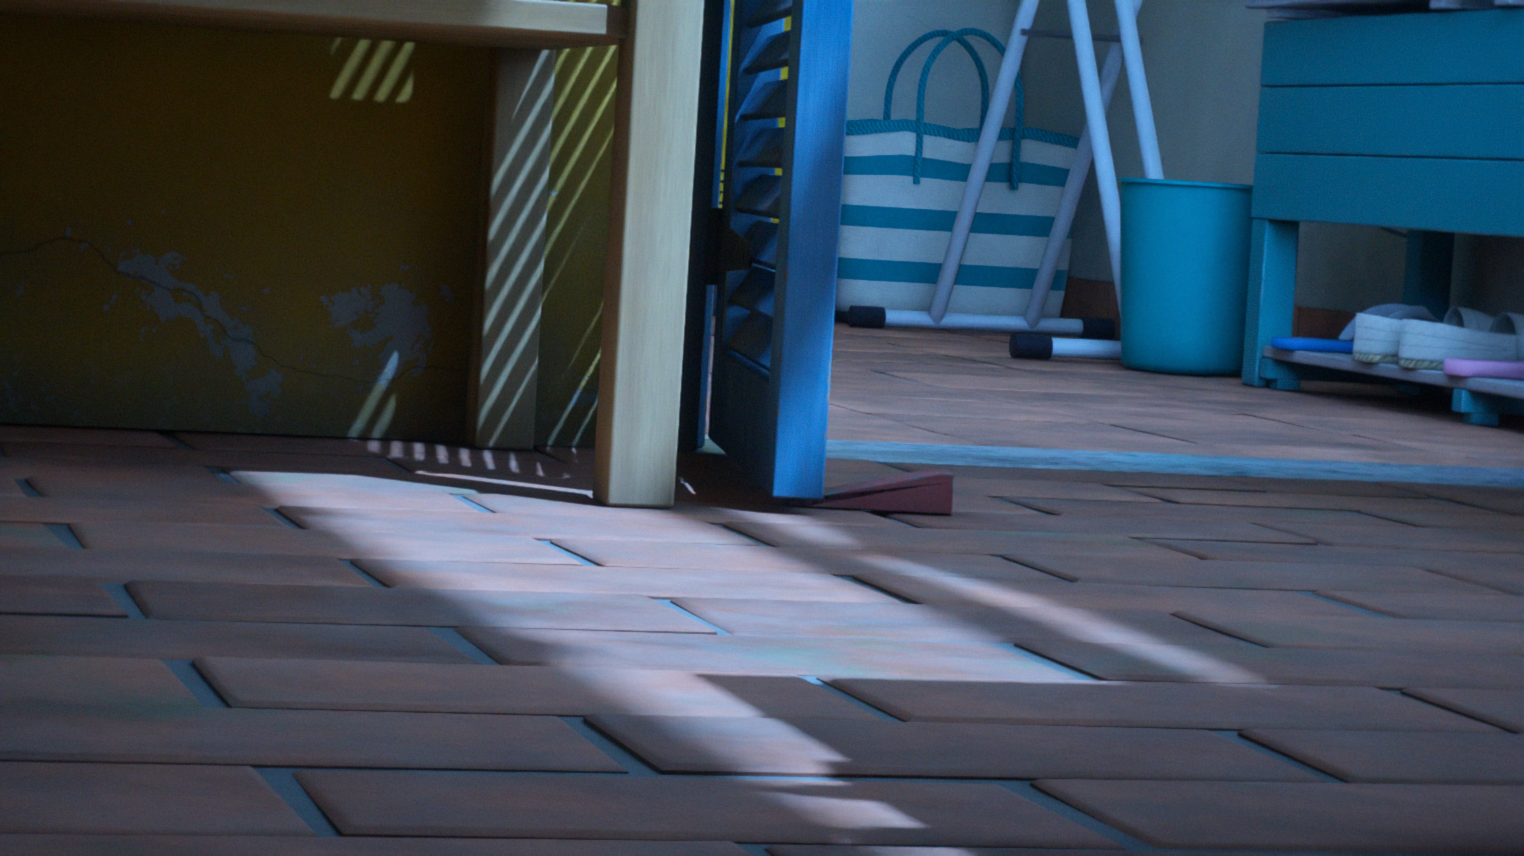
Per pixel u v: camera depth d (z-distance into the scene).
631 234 2.467
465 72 2.938
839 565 2.201
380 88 2.922
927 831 1.321
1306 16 4.548
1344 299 5.043
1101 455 3.244
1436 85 4.158
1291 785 1.469
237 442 2.828
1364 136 4.328
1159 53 5.718
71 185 2.868
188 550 2.077
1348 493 3.013
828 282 2.492
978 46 6.293
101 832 1.232
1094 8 5.992
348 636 1.759
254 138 2.900
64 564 1.972
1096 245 5.940
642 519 2.403
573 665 1.705
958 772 1.459
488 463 2.776
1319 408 4.227
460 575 2.026
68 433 2.812
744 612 1.942
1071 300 6.026
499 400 2.897
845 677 1.711
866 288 5.805
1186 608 2.089
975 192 5.571
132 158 2.878
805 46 2.480
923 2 6.262
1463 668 1.885
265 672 1.609
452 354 2.953
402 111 2.928
